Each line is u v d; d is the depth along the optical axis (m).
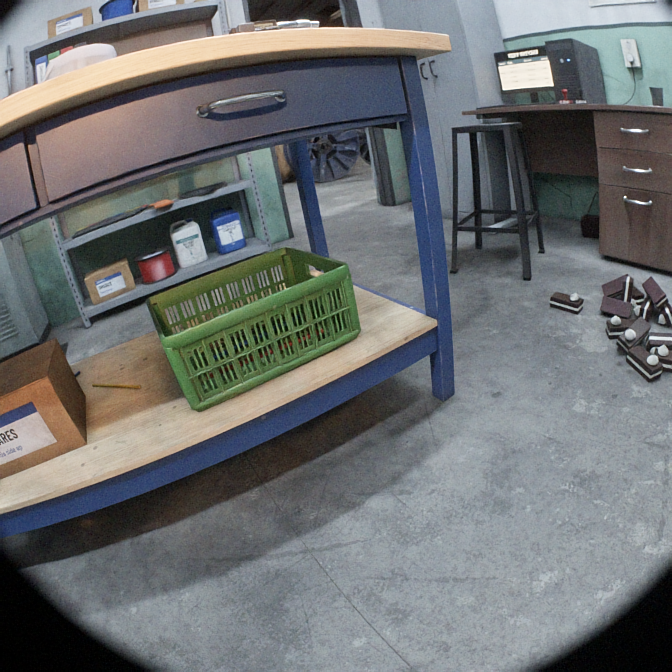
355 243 2.452
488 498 0.643
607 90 1.592
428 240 0.799
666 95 1.281
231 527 0.675
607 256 1.537
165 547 0.618
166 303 0.876
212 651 0.388
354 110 0.631
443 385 0.935
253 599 0.504
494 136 2.137
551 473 0.648
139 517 0.697
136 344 1.024
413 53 0.645
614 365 0.888
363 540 0.615
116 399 0.758
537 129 1.986
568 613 0.351
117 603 0.458
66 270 1.806
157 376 0.835
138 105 0.449
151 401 0.738
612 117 1.217
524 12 1.775
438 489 0.698
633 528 0.444
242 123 0.539
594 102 1.518
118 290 2.061
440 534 0.593
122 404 0.737
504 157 2.225
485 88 2.016
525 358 1.039
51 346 0.674
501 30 1.990
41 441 0.545
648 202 1.202
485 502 0.636
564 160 1.914
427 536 0.595
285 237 2.881
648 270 1.334
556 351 1.028
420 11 2.024
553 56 1.465
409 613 0.447
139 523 0.679
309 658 0.383
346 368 0.758
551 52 1.463
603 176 1.375
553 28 1.677
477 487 0.677
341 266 0.811
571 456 0.670
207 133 0.516
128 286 2.094
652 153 1.118
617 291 1.145
